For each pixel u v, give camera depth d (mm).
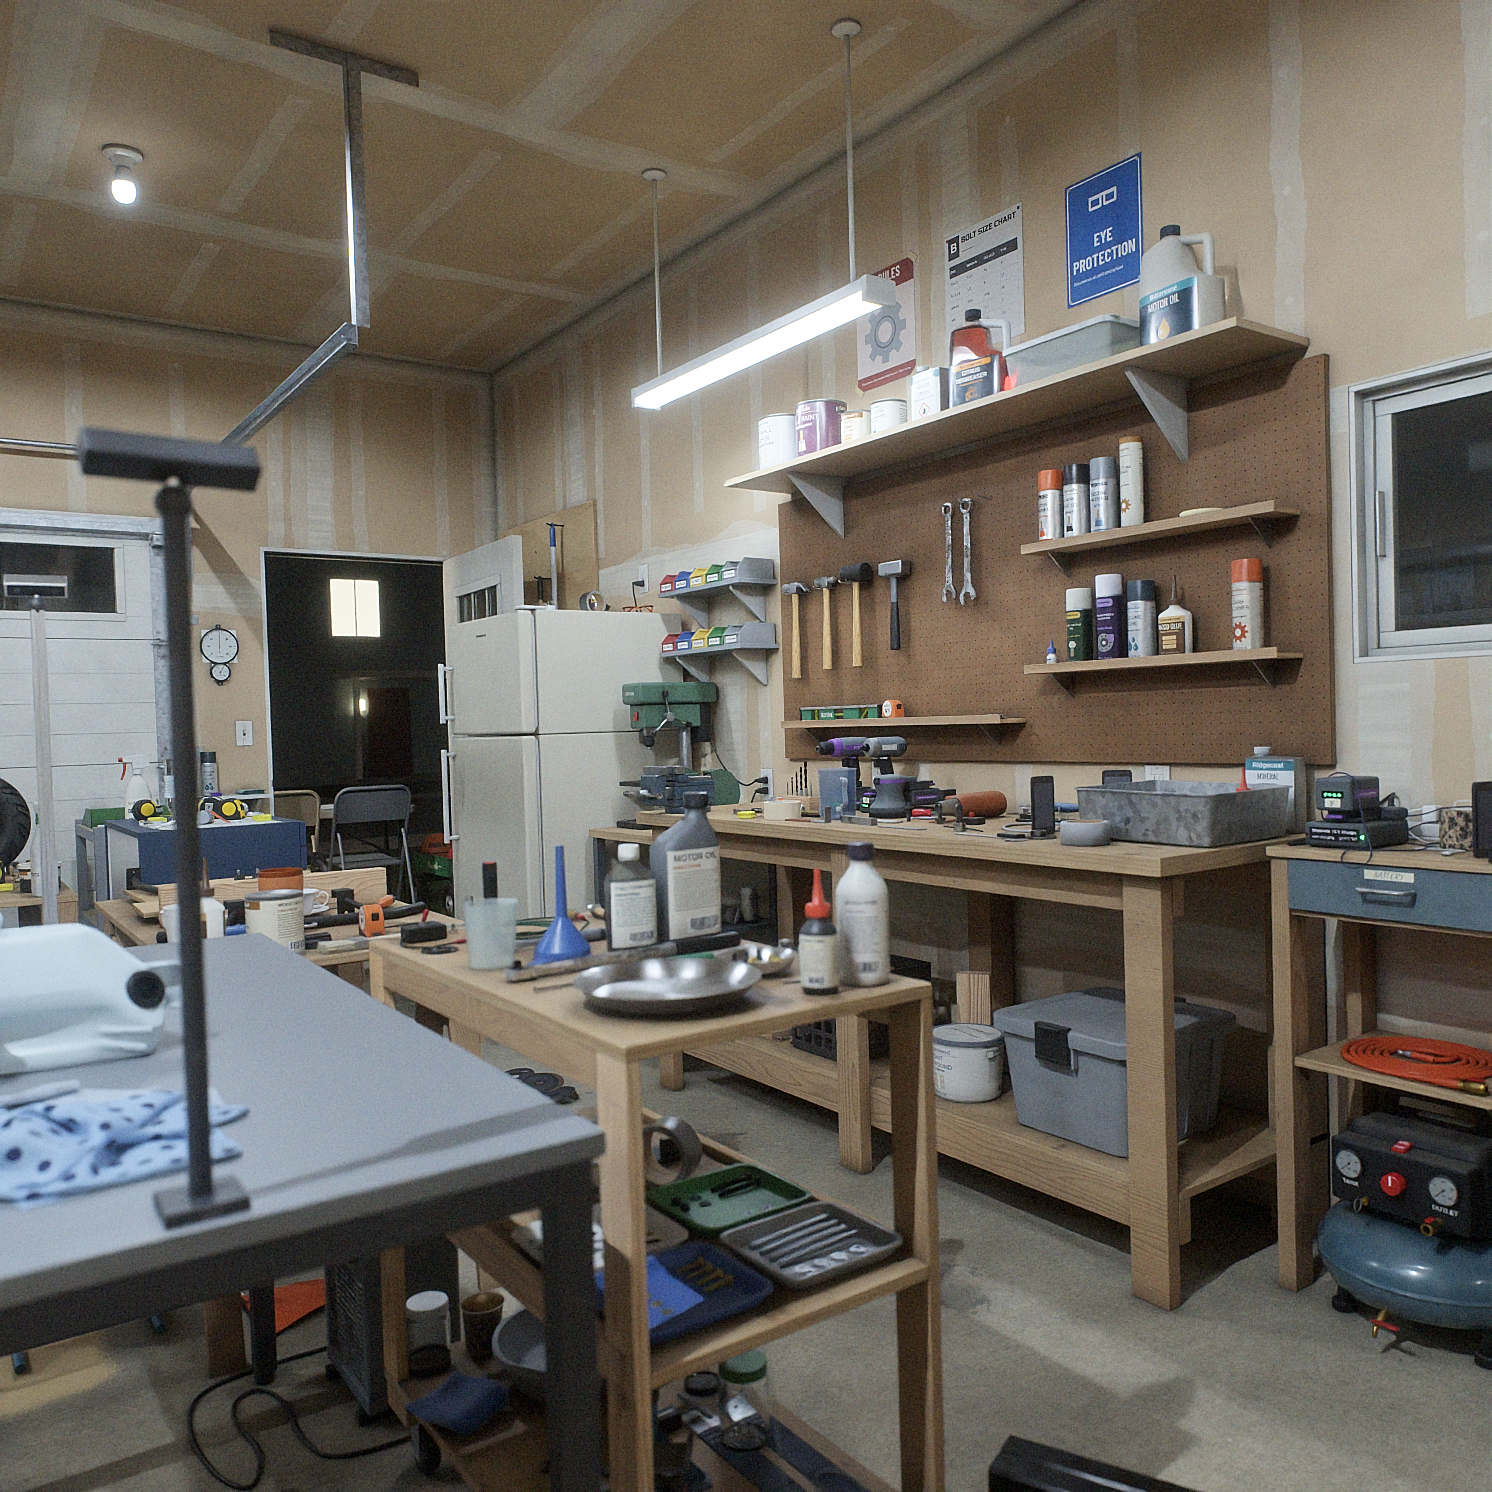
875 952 1474
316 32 3154
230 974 1830
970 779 3551
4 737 4946
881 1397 2080
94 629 5136
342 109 3547
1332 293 2611
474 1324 1939
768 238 4257
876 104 3609
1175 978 3000
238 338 5519
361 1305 2049
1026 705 3335
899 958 3583
